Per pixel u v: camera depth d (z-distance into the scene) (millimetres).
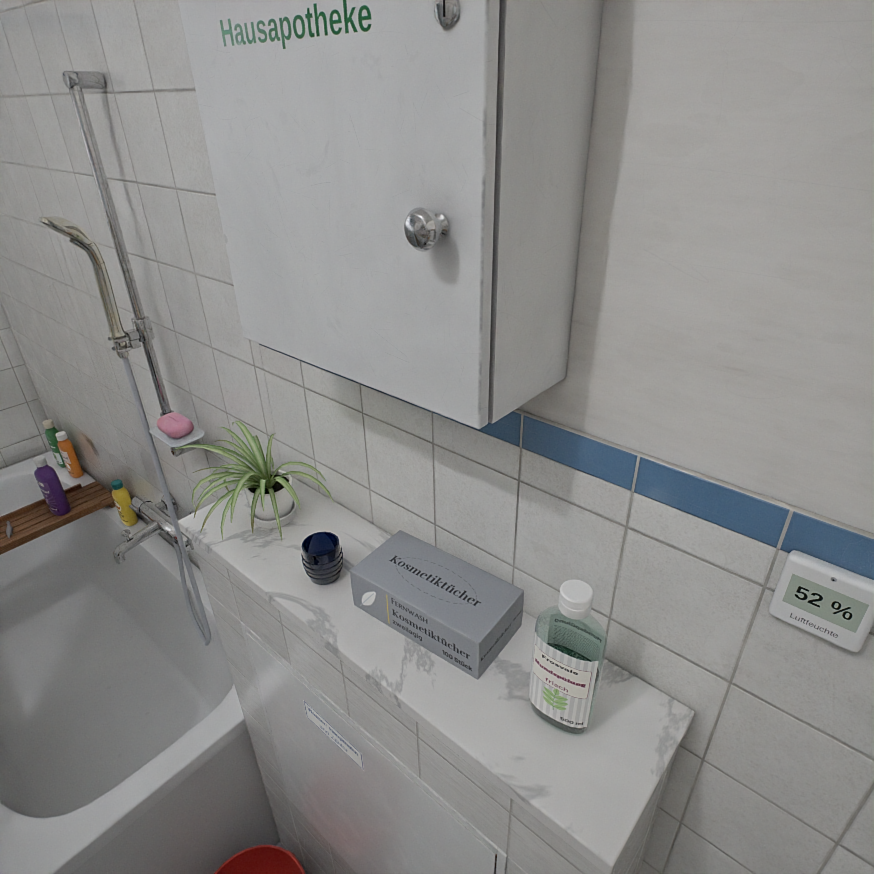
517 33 425
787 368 512
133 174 1128
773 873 748
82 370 1839
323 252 609
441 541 938
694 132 488
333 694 927
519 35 427
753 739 685
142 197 1141
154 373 1302
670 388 591
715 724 714
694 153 494
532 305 561
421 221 467
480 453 799
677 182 512
